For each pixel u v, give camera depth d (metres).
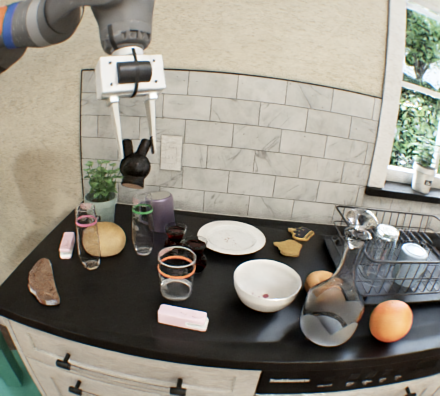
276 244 0.928
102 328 0.562
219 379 0.597
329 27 0.869
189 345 0.555
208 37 0.907
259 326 0.620
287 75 0.939
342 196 1.066
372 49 0.881
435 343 0.538
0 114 1.014
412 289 0.737
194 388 0.607
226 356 0.537
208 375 0.593
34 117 1.018
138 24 0.493
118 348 0.537
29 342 0.602
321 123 0.980
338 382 0.589
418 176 1.037
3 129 1.037
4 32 0.494
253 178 1.060
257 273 0.745
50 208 1.152
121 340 0.542
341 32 0.871
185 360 0.535
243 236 0.966
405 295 0.713
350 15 0.845
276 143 1.013
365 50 0.885
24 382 1.137
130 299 0.658
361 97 0.938
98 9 0.466
